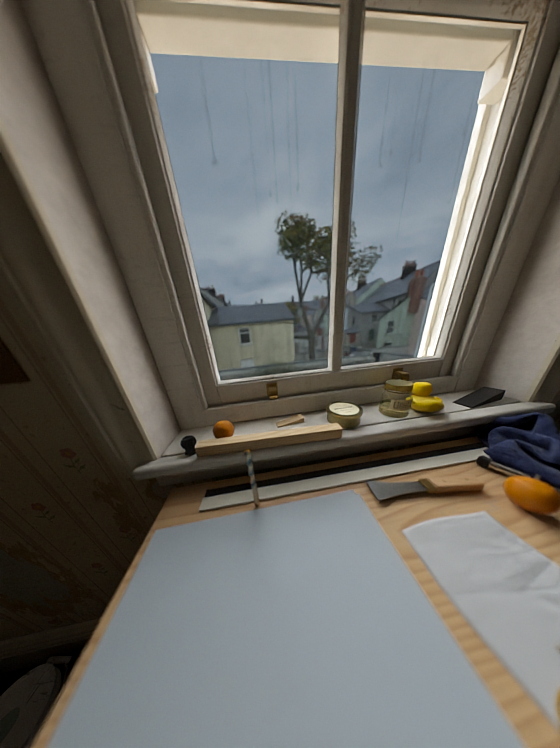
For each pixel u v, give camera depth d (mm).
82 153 248
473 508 255
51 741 126
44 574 436
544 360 386
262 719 127
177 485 382
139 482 365
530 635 150
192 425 440
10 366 247
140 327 339
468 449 364
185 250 327
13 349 245
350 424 375
